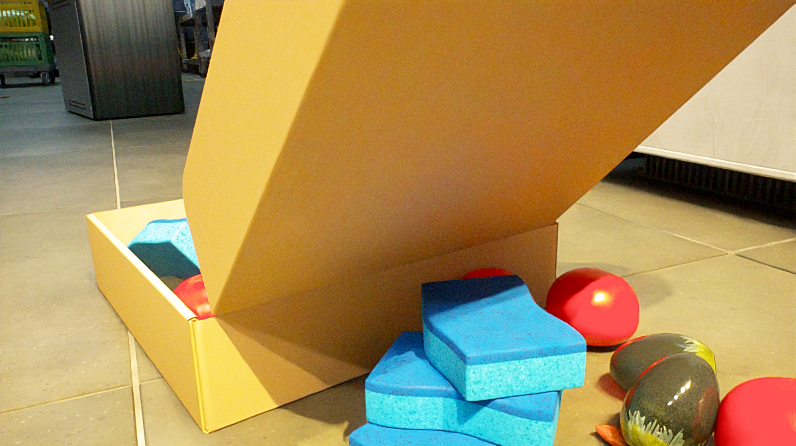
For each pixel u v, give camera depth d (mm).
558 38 266
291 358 402
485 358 303
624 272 625
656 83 360
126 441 374
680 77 368
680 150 851
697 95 815
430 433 330
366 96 239
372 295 430
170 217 646
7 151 1486
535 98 306
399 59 228
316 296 403
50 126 1964
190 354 370
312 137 247
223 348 372
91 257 709
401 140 282
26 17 4226
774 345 471
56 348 494
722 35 342
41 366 466
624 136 415
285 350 398
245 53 257
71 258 707
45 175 1187
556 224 536
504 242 498
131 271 468
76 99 2243
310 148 253
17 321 545
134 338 510
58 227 833
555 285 476
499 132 321
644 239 726
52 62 4633
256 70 252
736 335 488
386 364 348
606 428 360
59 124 2012
